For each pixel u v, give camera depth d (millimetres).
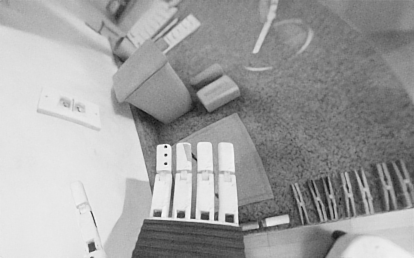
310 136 99
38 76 128
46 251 153
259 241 809
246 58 107
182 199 115
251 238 849
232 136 203
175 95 202
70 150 180
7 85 98
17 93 112
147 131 300
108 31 319
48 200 157
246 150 192
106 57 266
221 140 221
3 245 121
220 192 103
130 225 247
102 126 226
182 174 119
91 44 220
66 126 174
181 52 190
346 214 86
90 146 204
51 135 158
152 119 331
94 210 202
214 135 228
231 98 168
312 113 81
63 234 168
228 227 84
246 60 110
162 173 127
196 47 159
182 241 91
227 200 99
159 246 94
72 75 177
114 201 229
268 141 158
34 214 145
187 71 208
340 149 70
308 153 112
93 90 216
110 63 275
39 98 132
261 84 118
